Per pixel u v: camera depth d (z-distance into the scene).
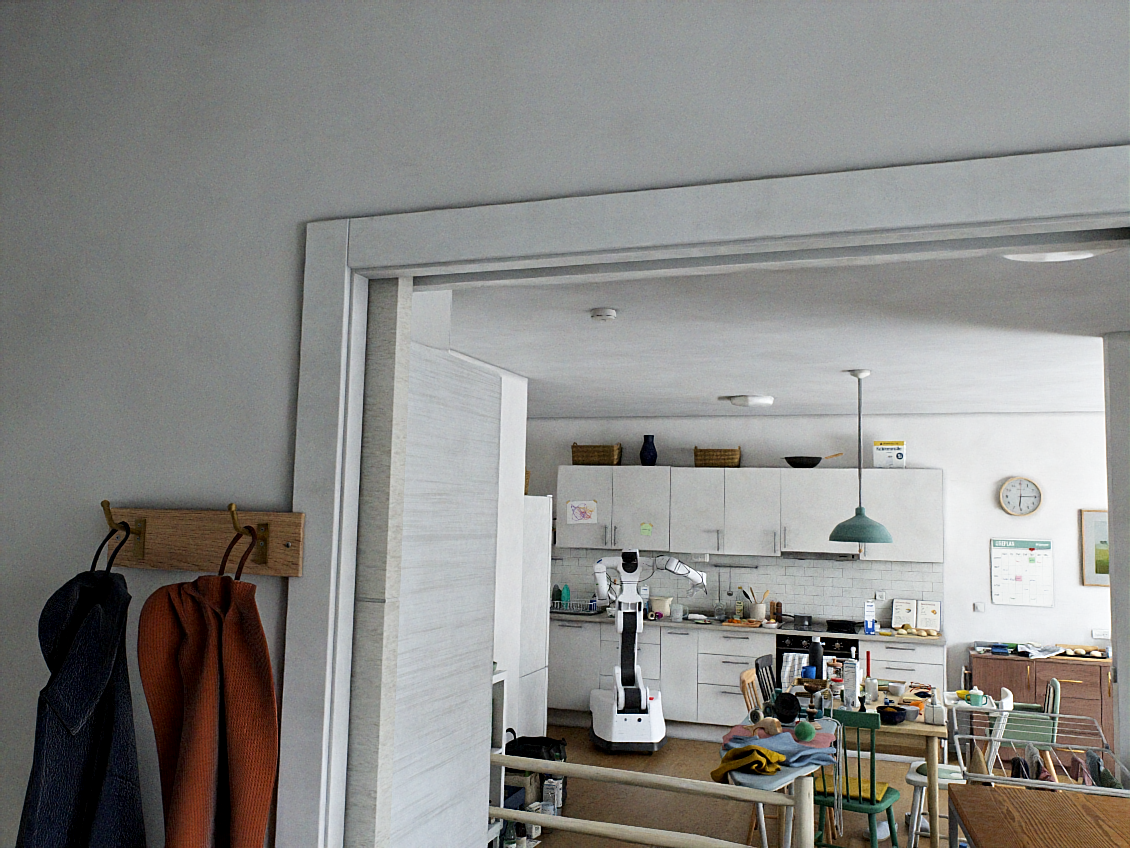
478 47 1.259
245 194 1.366
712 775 3.270
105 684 1.247
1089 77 1.003
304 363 1.288
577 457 8.203
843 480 7.400
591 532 8.054
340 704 1.248
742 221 1.102
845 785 4.531
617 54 1.190
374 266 1.274
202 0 1.429
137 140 1.446
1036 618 7.147
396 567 1.299
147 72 1.453
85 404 1.430
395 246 1.258
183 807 1.149
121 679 1.253
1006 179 1.009
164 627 1.213
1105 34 1.001
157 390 1.386
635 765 6.624
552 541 8.517
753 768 3.196
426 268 1.254
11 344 1.494
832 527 7.394
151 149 1.435
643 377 5.964
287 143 1.350
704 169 1.137
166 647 1.218
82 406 1.432
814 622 7.675
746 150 1.121
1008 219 1.010
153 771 1.323
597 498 8.066
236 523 1.221
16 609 1.437
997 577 7.253
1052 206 0.991
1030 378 5.608
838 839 5.198
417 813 1.628
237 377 1.340
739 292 3.641
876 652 6.964
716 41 1.147
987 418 7.397
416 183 1.271
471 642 1.834
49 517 1.433
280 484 1.298
